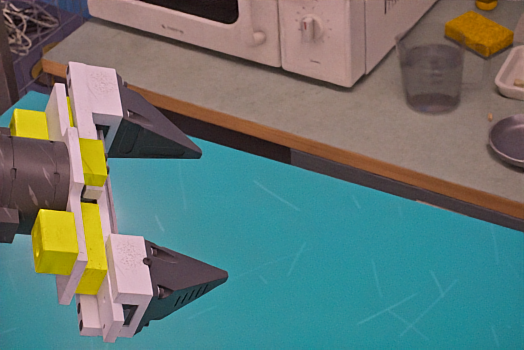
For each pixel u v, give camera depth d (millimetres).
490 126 1823
